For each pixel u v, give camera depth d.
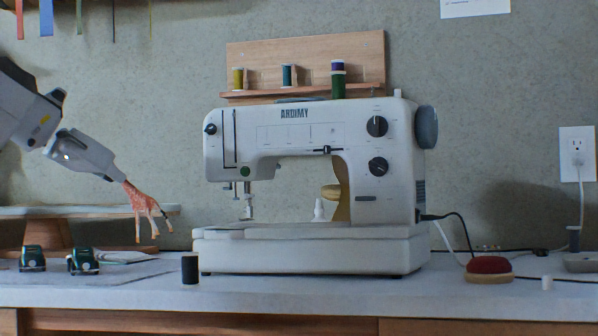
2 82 1.224
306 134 1.459
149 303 1.329
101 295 1.356
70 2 2.021
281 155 1.489
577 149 1.736
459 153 1.819
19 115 1.254
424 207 1.475
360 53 1.877
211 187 2.007
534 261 1.570
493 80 1.796
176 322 1.352
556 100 1.754
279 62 1.939
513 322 1.163
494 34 1.795
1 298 1.418
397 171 1.402
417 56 1.848
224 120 1.515
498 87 1.792
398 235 1.361
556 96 1.754
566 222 1.748
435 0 1.835
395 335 1.216
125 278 1.457
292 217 1.942
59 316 1.423
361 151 1.424
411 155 1.402
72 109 2.130
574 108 1.743
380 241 1.372
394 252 1.361
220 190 2.000
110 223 2.095
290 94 1.916
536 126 1.767
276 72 1.941
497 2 1.792
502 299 1.154
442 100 1.830
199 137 2.017
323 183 1.917
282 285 1.338
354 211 1.429
